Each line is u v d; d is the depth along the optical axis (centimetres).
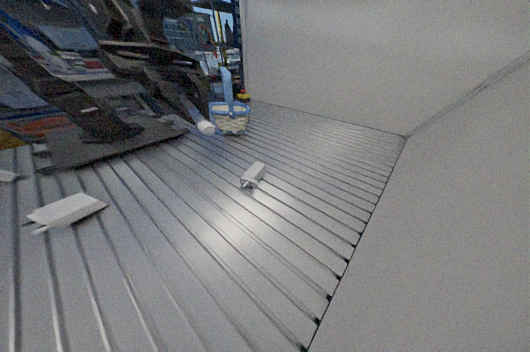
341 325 14.2
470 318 8.5
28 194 29.2
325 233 24.5
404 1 33.9
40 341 14.9
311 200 29.8
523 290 7.9
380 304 13.0
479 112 27.7
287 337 15.7
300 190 31.9
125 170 35.6
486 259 10.1
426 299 10.8
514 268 8.8
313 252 22.1
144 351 14.5
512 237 9.9
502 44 30.8
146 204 28.1
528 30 28.3
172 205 28.0
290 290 18.5
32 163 36.9
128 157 39.7
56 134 44.1
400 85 44.9
